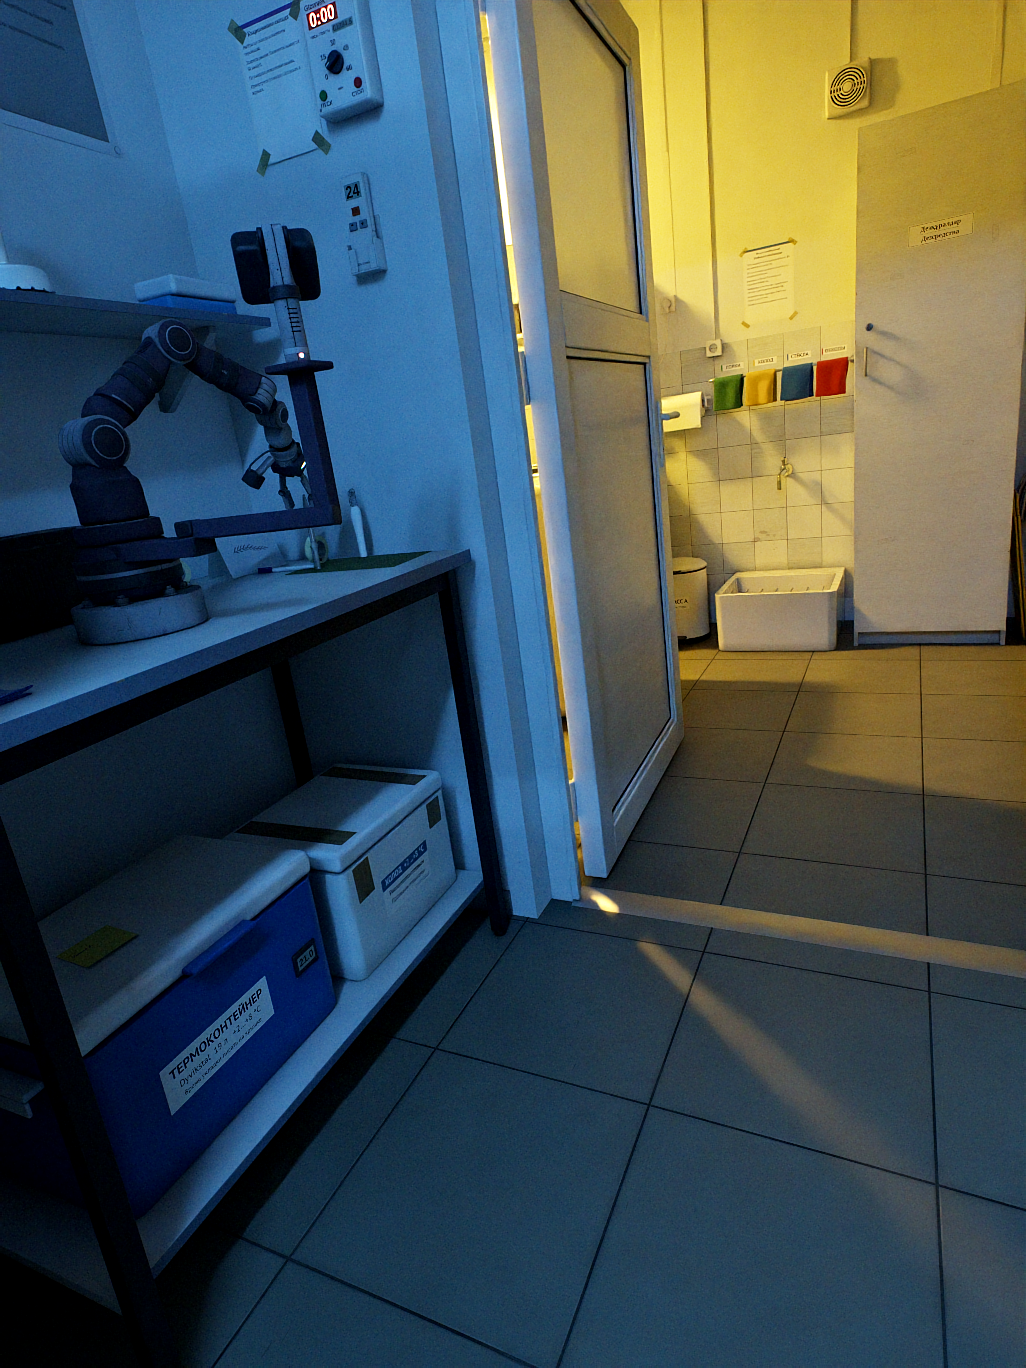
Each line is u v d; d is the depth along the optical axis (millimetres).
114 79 1481
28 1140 1083
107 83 1469
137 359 1094
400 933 1546
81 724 859
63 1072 845
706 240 3568
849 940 1591
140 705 923
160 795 1577
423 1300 1046
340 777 1702
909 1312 965
